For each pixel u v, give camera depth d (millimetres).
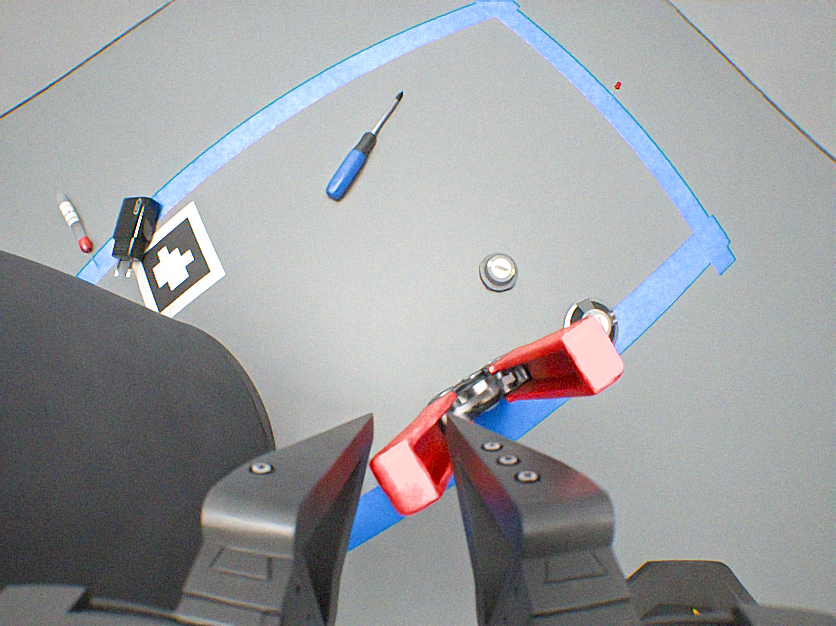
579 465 299
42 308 117
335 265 331
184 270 342
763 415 287
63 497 92
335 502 110
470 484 116
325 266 332
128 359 161
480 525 104
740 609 50
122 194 361
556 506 67
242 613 53
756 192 311
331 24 367
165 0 391
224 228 343
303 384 322
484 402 226
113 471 118
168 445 163
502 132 335
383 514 306
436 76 347
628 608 52
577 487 73
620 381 304
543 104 336
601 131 329
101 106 383
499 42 349
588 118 332
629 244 316
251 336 330
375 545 303
